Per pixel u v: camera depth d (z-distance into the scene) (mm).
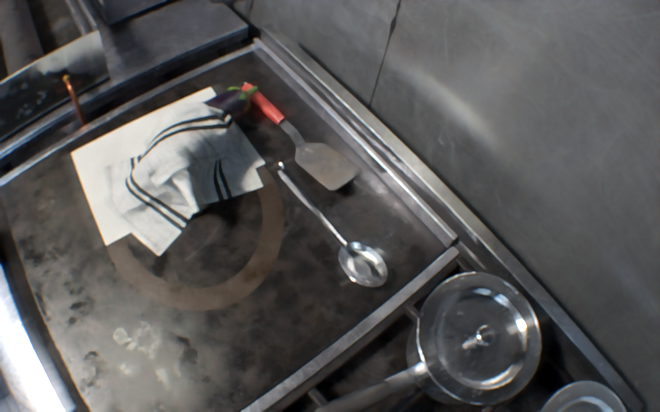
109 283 665
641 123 500
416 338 612
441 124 834
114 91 902
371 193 843
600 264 674
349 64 958
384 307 726
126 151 805
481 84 707
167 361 618
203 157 721
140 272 686
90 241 696
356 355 709
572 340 663
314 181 837
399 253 785
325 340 682
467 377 555
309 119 916
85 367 581
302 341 675
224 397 606
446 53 731
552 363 703
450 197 778
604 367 640
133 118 851
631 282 629
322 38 983
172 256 712
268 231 767
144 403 575
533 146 684
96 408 551
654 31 419
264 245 752
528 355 573
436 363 552
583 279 721
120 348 612
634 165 540
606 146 568
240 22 1059
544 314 694
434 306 596
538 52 585
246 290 705
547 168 681
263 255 742
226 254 732
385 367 705
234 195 793
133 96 1748
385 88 908
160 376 603
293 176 836
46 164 758
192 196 678
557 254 750
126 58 940
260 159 844
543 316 698
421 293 743
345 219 804
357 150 878
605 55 498
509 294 622
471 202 877
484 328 574
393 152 815
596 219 642
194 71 944
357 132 873
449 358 567
